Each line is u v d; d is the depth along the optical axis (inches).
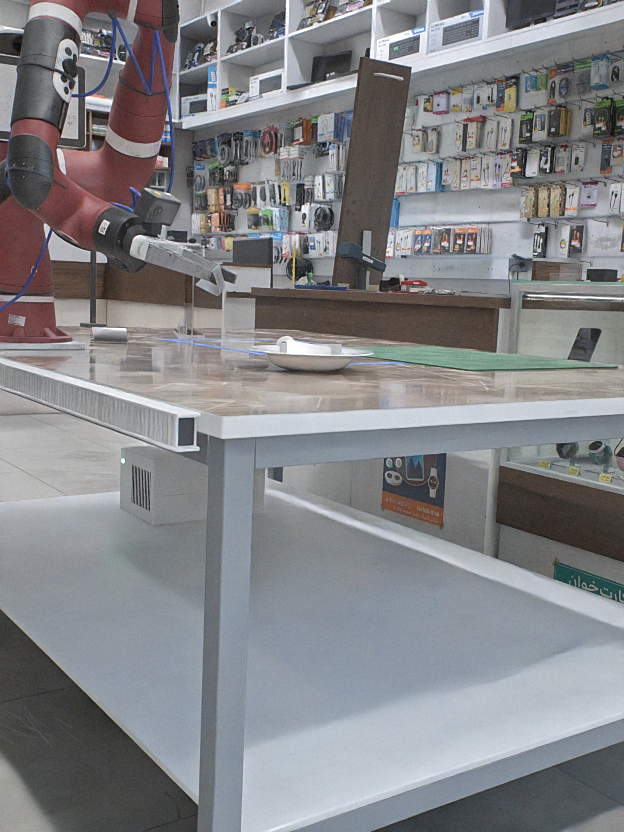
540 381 65.93
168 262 59.65
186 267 59.25
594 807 68.06
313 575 88.65
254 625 75.02
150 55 67.97
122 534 100.25
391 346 100.61
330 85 246.20
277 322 142.67
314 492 137.99
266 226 288.78
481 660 69.87
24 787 67.63
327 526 107.11
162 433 44.48
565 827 65.34
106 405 49.69
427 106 230.65
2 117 74.83
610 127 187.96
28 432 219.85
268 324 144.77
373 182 154.67
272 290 141.82
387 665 68.16
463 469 112.29
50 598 79.49
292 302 139.11
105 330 87.12
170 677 64.59
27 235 74.92
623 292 93.88
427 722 59.47
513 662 69.77
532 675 67.55
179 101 326.48
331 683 64.66
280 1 279.05
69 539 97.56
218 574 43.69
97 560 90.67
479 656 70.62
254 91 277.27
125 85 69.98
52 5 62.62
